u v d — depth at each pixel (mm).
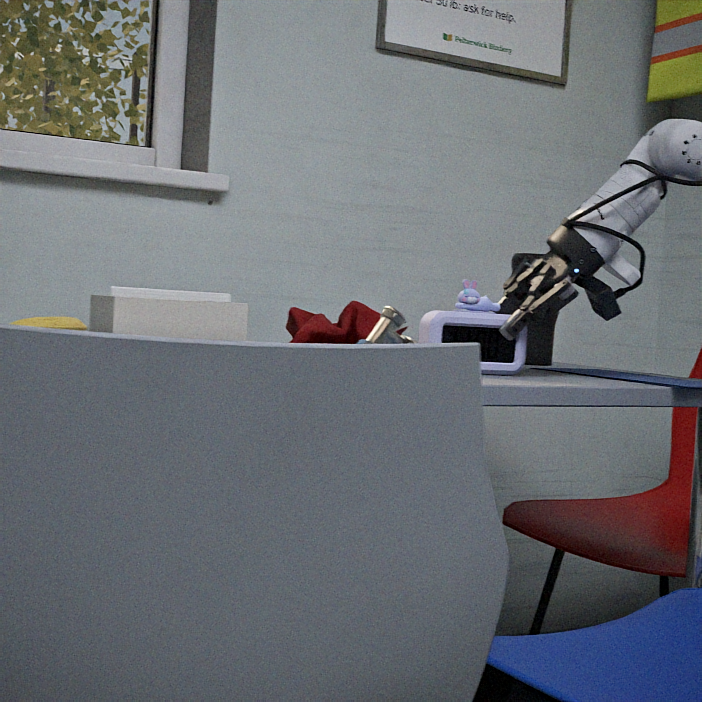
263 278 1980
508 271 2256
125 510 610
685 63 2239
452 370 685
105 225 1828
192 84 1988
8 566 599
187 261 1905
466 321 1387
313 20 1994
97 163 1784
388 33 2065
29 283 1772
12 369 581
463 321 1386
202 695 646
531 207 2275
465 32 2152
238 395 615
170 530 620
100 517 607
